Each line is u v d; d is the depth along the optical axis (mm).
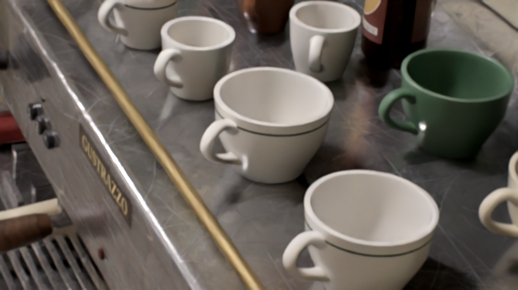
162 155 1027
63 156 1219
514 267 1004
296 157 1052
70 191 1215
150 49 1250
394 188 980
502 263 1007
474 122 1096
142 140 1115
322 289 963
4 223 1299
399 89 1100
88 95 1171
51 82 1219
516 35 1337
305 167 1087
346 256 915
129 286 1094
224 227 1019
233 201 1049
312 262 989
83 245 1559
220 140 1075
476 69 1160
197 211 970
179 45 1145
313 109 1099
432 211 946
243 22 1300
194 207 974
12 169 1807
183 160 1094
